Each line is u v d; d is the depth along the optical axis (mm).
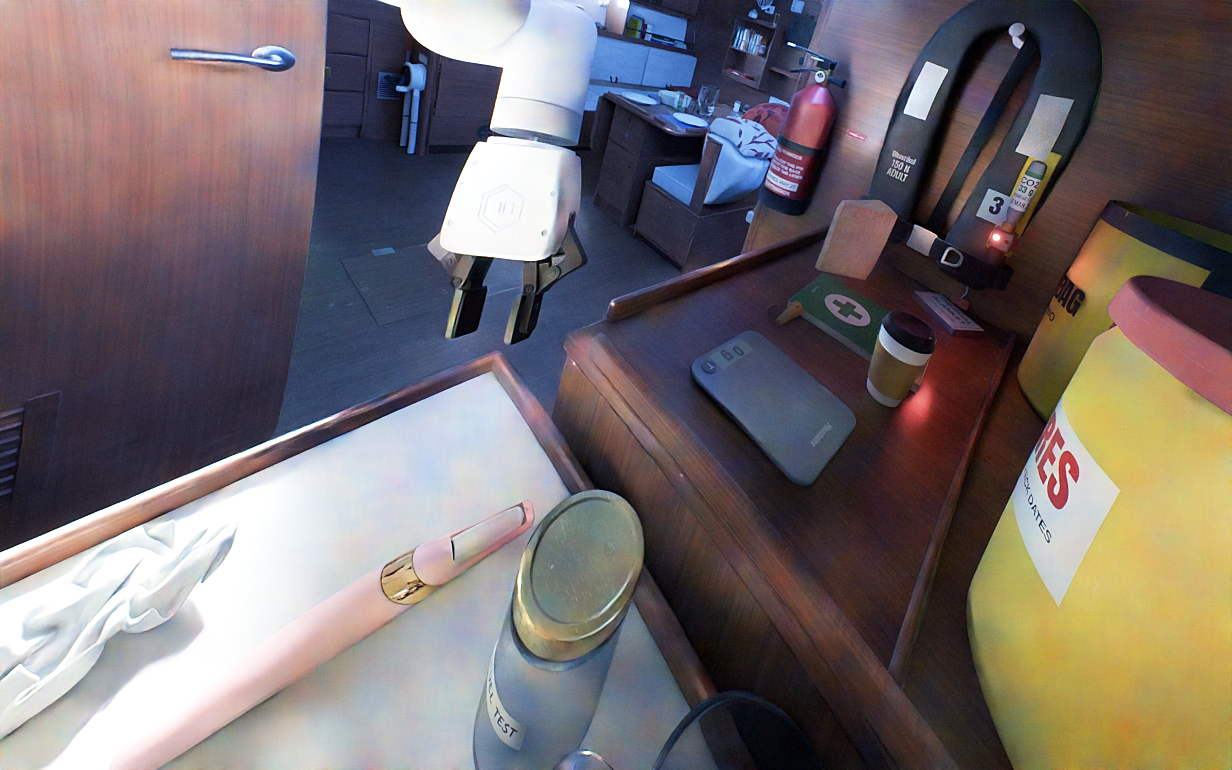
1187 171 750
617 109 2738
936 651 374
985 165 907
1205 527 264
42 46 794
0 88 790
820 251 965
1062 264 842
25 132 815
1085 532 308
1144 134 775
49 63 803
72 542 384
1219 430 266
